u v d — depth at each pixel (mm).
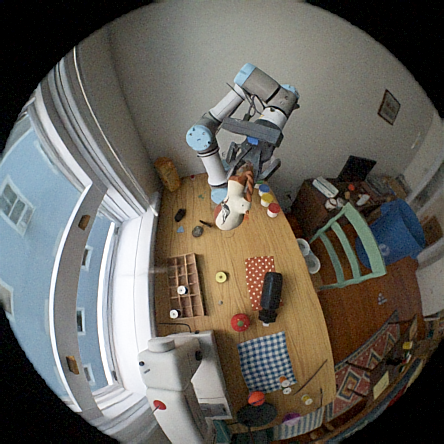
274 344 375
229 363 347
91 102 165
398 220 634
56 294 124
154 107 454
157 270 541
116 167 367
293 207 1413
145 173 634
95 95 175
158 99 425
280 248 576
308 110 570
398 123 412
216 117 334
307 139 766
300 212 1294
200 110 536
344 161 965
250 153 273
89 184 299
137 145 540
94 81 132
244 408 220
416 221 587
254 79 174
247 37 207
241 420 178
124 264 458
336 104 498
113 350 267
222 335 406
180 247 597
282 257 554
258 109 573
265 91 195
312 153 880
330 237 1376
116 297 385
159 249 594
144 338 309
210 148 351
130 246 488
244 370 328
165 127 568
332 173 1105
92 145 241
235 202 275
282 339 382
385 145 718
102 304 329
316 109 557
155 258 571
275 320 385
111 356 245
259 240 601
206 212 695
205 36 190
